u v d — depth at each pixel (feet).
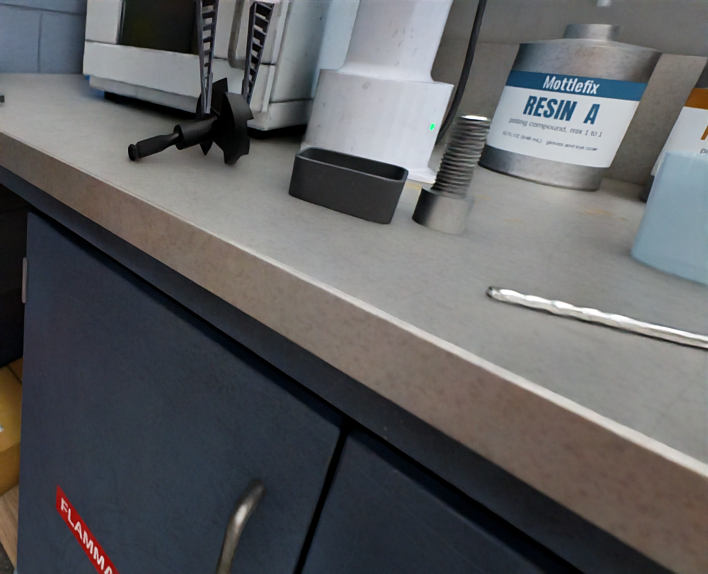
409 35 1.335
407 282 0.719
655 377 0.545
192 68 1.796
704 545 0.423
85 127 1.626
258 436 0.970
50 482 1.819
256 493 0.954
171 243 0.916
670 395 0.516
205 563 1.159
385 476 0.770
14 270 3.857
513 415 0.521
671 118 1.553
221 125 1.267
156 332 1.183
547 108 1.443
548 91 1.438
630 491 0.456
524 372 0.529
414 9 1.314
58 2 3.392
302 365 0.867
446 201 0.937
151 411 1.245
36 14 3.287
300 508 0.912
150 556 1.346
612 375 0.541
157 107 2.274
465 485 0.682
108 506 1.494
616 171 1.668
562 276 0.799
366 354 0.642
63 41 3.529
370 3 1.403
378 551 0.798
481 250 0.878
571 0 1.720
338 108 1.454
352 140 1.426
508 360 0.549
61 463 1.719
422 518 0.733
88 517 1.612
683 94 1.526
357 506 0.817
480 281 0.748
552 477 0.502
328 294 0.674
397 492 0.758
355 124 1.413
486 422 0.542
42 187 1.290
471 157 0.915
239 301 0.803
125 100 2.403
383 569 0.796
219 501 1.089
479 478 0.666
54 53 3.501
